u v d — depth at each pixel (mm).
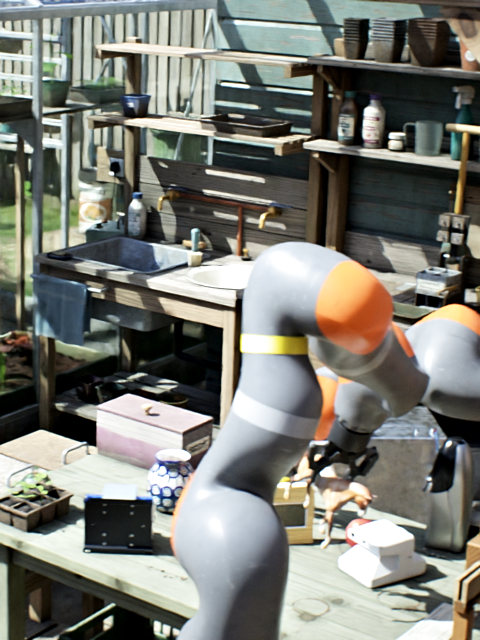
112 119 5301
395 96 4873
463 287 4499
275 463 2122
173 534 2192
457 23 2181
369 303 2050
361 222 5049
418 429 3485
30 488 3159
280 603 2119
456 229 4473
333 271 2064
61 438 3745
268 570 2080
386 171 4948
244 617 2092
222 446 2146
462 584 2494
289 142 4874
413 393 2378
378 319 2064
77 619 4199
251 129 4931
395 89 4868
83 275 5178
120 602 2931
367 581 2795
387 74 4878
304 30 5063
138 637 3468
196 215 5452
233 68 5293
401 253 4927
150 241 5555
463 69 4504
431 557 2939
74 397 5498
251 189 5263
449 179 4797
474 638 2598
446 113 4758
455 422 4941
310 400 2097
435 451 3437
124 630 3440
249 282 2141
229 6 5255
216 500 2139
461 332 2568
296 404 2087
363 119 4971
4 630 3165
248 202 5282
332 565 2898
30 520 3031
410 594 2772
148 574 2846
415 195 4889
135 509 2911
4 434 5504
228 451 2135
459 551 2956
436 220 4853
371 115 4749
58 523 3082
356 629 2633
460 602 2485
